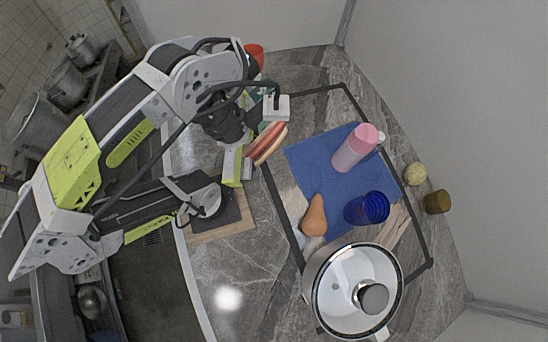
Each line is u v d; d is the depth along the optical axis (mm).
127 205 218
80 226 115
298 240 478
